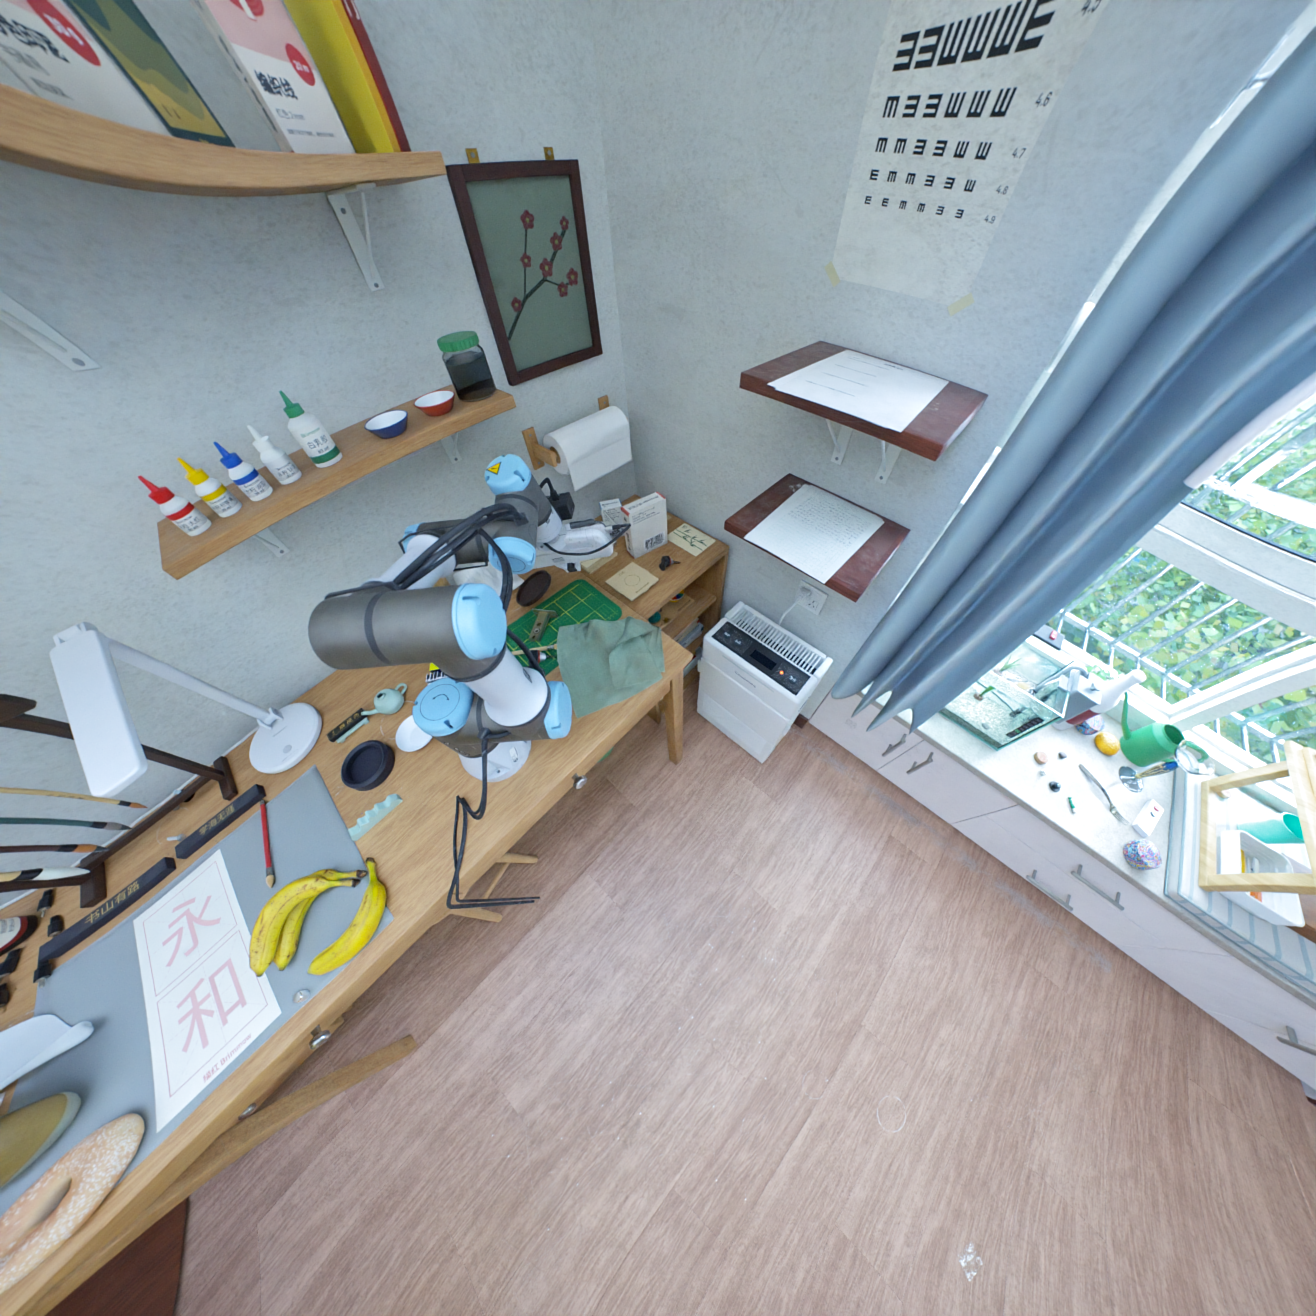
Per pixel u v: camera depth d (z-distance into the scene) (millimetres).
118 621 457
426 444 562
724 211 551
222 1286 688
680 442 977
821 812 1332
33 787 467
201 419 427
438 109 416
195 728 612
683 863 1238
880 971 1062
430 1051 930
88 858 526
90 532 397
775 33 370
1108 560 463
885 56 335
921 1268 702
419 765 665
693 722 1524
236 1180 755
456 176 465
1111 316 289
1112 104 281
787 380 483
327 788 634
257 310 411
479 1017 985
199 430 431
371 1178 766
